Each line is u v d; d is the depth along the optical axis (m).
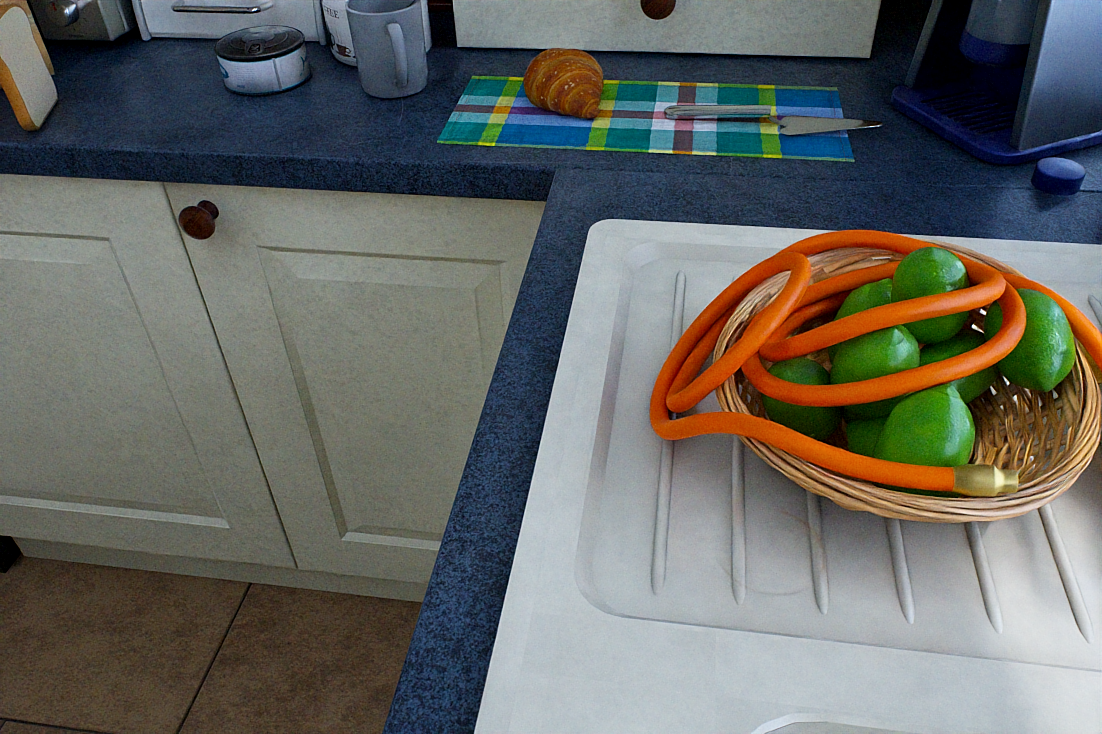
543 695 0.440
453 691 0.451
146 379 1.208
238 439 1.255
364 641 1.513
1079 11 0.774
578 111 0.929
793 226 0.774
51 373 1.226
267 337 1.118
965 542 0.516
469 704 0.445
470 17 1.079
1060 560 0.501
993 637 0.468
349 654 1.495
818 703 0.432
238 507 1.359
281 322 1.101
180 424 1.264
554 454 0.562
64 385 1.238
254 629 1.538
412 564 1.385
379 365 1.119
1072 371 0.537
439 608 0.489
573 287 0.715
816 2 1.007
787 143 0.889
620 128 0.927
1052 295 0.557
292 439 1.237
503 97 0.995
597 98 0.934
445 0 1.217
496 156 0.890
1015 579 0.495
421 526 1.319
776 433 0.468
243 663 1.488
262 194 0.978
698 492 0.551
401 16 0.947
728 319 0.636
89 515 1.435
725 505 0.542
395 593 1.561
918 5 1.177
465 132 0.931
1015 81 0.903
